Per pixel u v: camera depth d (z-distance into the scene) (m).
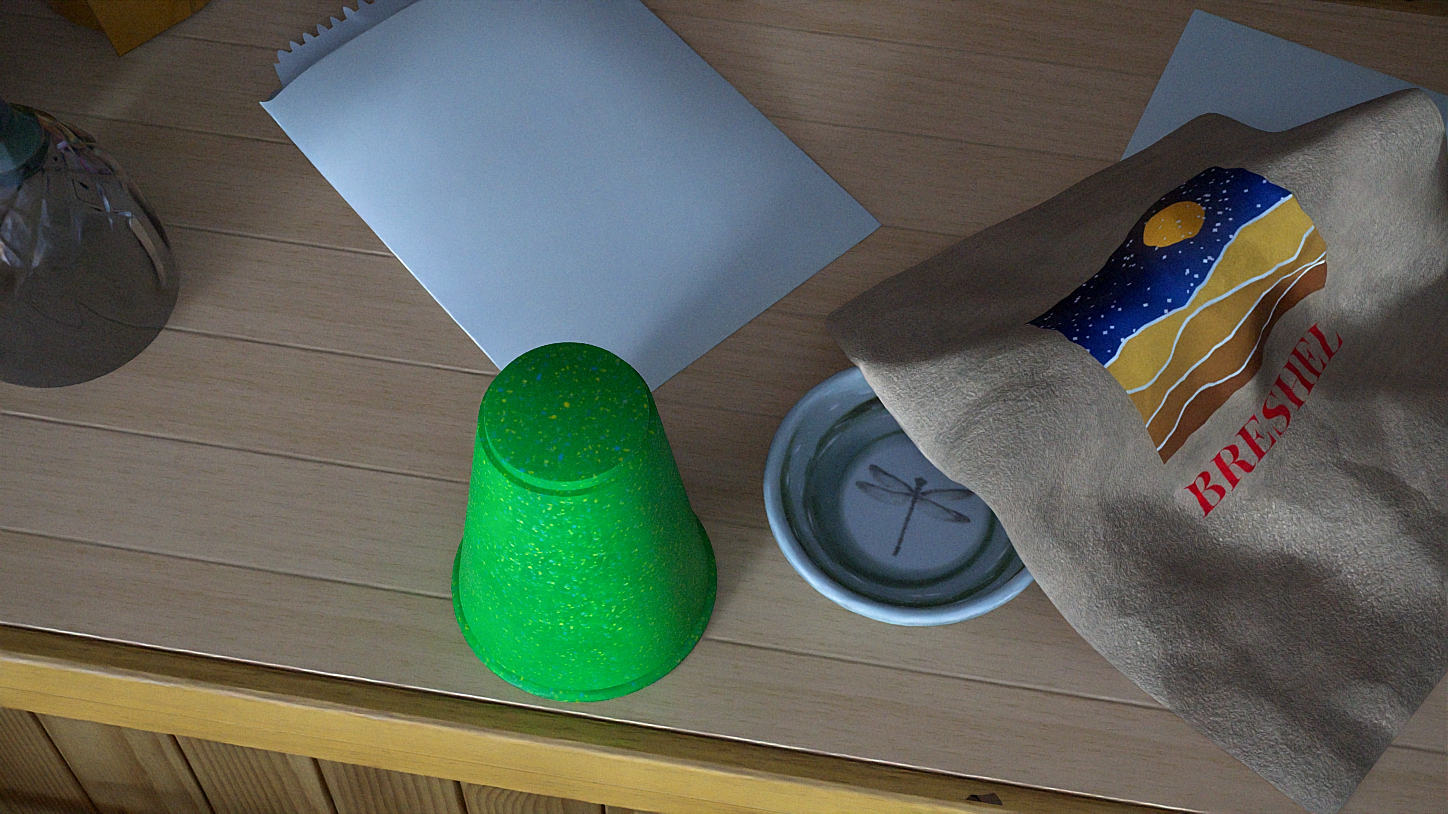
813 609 0.706
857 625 0.703
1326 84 0.815
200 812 1.607
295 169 0.796
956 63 0.822
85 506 0.725
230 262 0.775
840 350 0.757
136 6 0.807
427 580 0.711
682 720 0.686
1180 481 0.706
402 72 0.805
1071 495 0.684
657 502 0.638
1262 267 0.697
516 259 0.771
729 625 0.703
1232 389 0.704
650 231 0.778
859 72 0.820
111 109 0.810
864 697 0.690
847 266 0.775
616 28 0.823
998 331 0.708
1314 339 0.733
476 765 0.706
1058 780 0.676
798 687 0.692
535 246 0.774
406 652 0.698
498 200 0.782
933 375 0.707
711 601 0.704
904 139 0.804
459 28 0.816
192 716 0.712
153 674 0.694
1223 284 0.692
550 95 0.805
